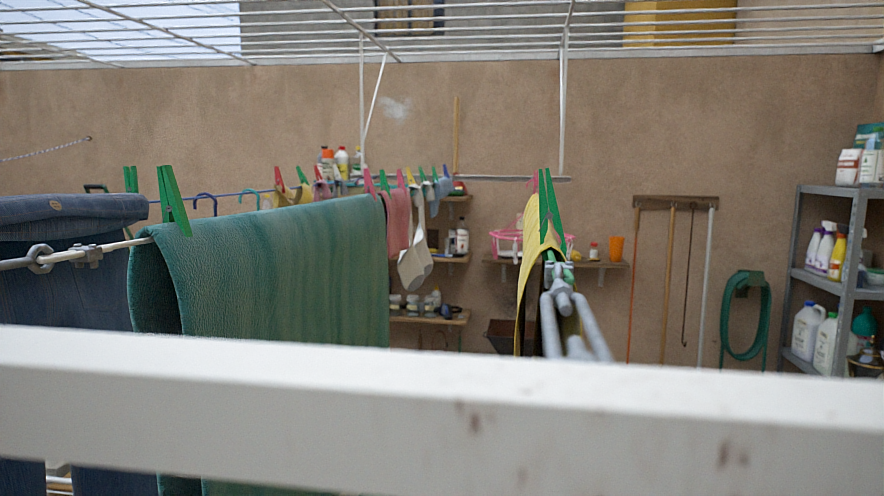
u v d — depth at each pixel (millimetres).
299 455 124
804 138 2721
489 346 3147
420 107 2998
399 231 1319
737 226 2834
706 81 2751
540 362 136
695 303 2927
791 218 2787
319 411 121
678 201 2842
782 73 2692
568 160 2917
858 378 2066
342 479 123
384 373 128
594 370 131
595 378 126
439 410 117
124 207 816
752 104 2734
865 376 2045
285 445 124
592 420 112
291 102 3109
